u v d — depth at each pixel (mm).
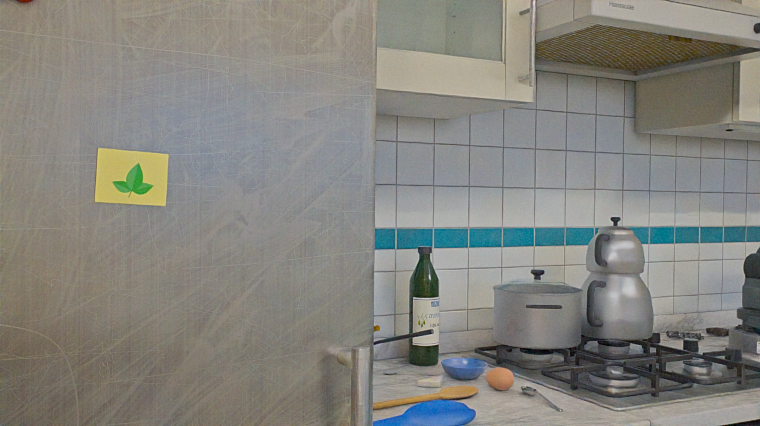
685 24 1430
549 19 1429
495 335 1648
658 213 2073
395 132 1690
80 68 737
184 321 788
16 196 713
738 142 2217
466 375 1471
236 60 808
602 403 1308
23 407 720
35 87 719
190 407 792
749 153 2240
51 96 725
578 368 1403
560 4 1400
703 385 1450
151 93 768
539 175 1881
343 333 872
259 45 819
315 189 853
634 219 2033
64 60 730
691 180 2130
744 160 2230
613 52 1705
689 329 2120
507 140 1834
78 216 738
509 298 1599
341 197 868
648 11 1386
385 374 1531
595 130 1963
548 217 1897
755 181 2255
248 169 816
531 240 1872
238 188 811
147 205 768
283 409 840
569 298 1581
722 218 2192
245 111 813
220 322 805
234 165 809
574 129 1930
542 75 1879
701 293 2157
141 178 762
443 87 1372
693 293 2142
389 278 1690
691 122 1860
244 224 815
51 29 724
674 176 2099
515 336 1589
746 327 1841
